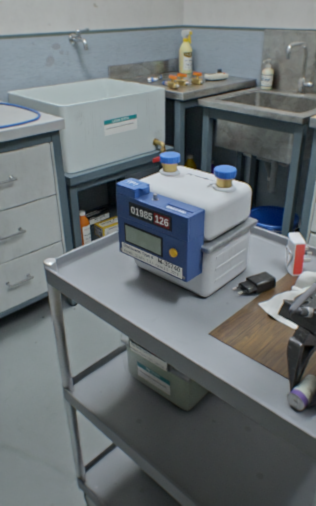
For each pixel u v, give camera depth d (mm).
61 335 986
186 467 899
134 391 1076
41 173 1814
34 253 1920
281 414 576
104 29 2518
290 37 2399
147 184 810
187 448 937
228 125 2295
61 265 948
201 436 962
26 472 1417
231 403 636
